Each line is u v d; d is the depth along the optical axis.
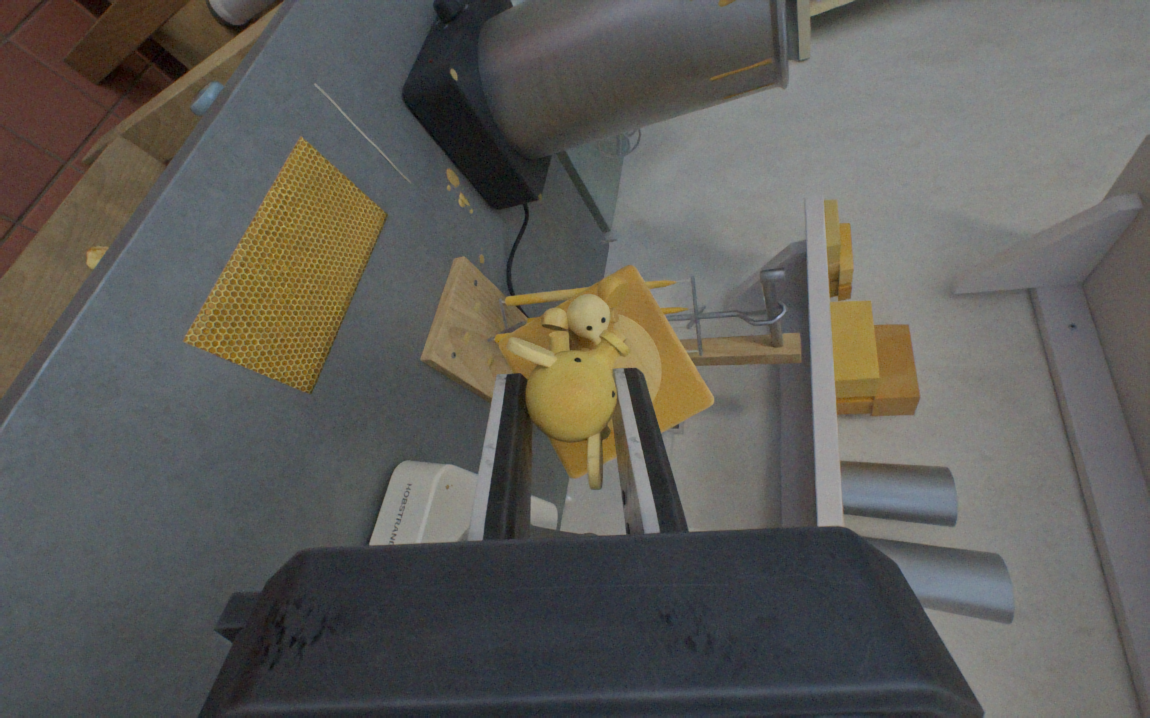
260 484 0.352
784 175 0.865
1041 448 0.532
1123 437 0.489
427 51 0.493
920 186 0.734
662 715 0.057
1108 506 0.472
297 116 0.388
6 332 0.693
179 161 0.324
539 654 0.061
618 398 0.121
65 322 0.273
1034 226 0.635
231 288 0.338
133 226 0.301
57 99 0.888
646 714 0.057
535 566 0.071
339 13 0.427
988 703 0.467
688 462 0.714
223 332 0.332
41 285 0.726
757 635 0.062
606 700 0.057
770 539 0.072
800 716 0.057
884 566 0.074
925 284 0.667
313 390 0.392
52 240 0.739
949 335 0.624
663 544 0.072
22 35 0.851
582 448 0.178
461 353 0.533
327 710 0.058
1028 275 0.567
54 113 0.884
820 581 0.067
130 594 0.284
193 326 0.316
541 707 0.058
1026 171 0.670
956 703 0.060
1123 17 0.702
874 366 0.511
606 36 0.421
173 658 0.301
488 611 0.066
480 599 0.067
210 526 0.322
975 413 0.574
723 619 0.064
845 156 0.822
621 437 0.118
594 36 0.426
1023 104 0.715
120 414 0.283
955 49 0.813
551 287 0.761
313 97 0.402
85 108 0.922
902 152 0.774
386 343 0.461
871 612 0.063
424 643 0.063
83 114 0.920
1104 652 0.447
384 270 0.462
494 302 0.592
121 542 0.281
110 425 0.278
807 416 0.642
